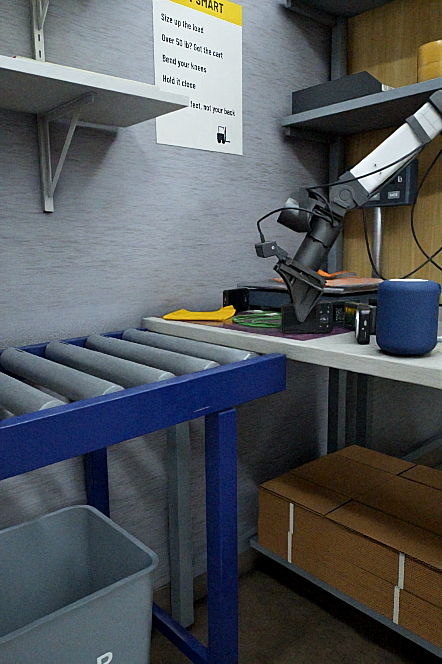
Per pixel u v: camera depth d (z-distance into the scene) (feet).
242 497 5.572
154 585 4.913
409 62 5.178
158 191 4.481
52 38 3.761
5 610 3.515
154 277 4.548
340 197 3.282
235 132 4.964
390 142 3.230
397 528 4.217
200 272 4.875
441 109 3.089
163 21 4.331
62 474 4.176
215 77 4.741
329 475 5.198
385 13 5.308
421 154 5.189
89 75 3.059
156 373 2.781
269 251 3.262
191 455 5.041
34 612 3.648
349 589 4.348
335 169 5.754
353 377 6.684
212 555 3.049
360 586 4.253
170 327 4.160
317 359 3.086
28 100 3.351
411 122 3.174
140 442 4.636
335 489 4.900
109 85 3.147
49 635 2.698
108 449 4.429
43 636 2.676
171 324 4.146
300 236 5.734
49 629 2.693
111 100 3.375
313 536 4.581
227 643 3.101
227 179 4.968
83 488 4.313
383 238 5.301
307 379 6.078
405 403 7.618
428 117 3.148
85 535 3.814
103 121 3.931
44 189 3.793
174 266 4.674
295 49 5.377
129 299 4.407
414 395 7.767
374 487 4.933
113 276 4.286
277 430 5.827
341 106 4.705
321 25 5.594
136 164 4.315
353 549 4.277
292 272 3.374
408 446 7.813
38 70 2.867
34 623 2.625
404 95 4.256
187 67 4.533
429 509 4.509
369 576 4.181
